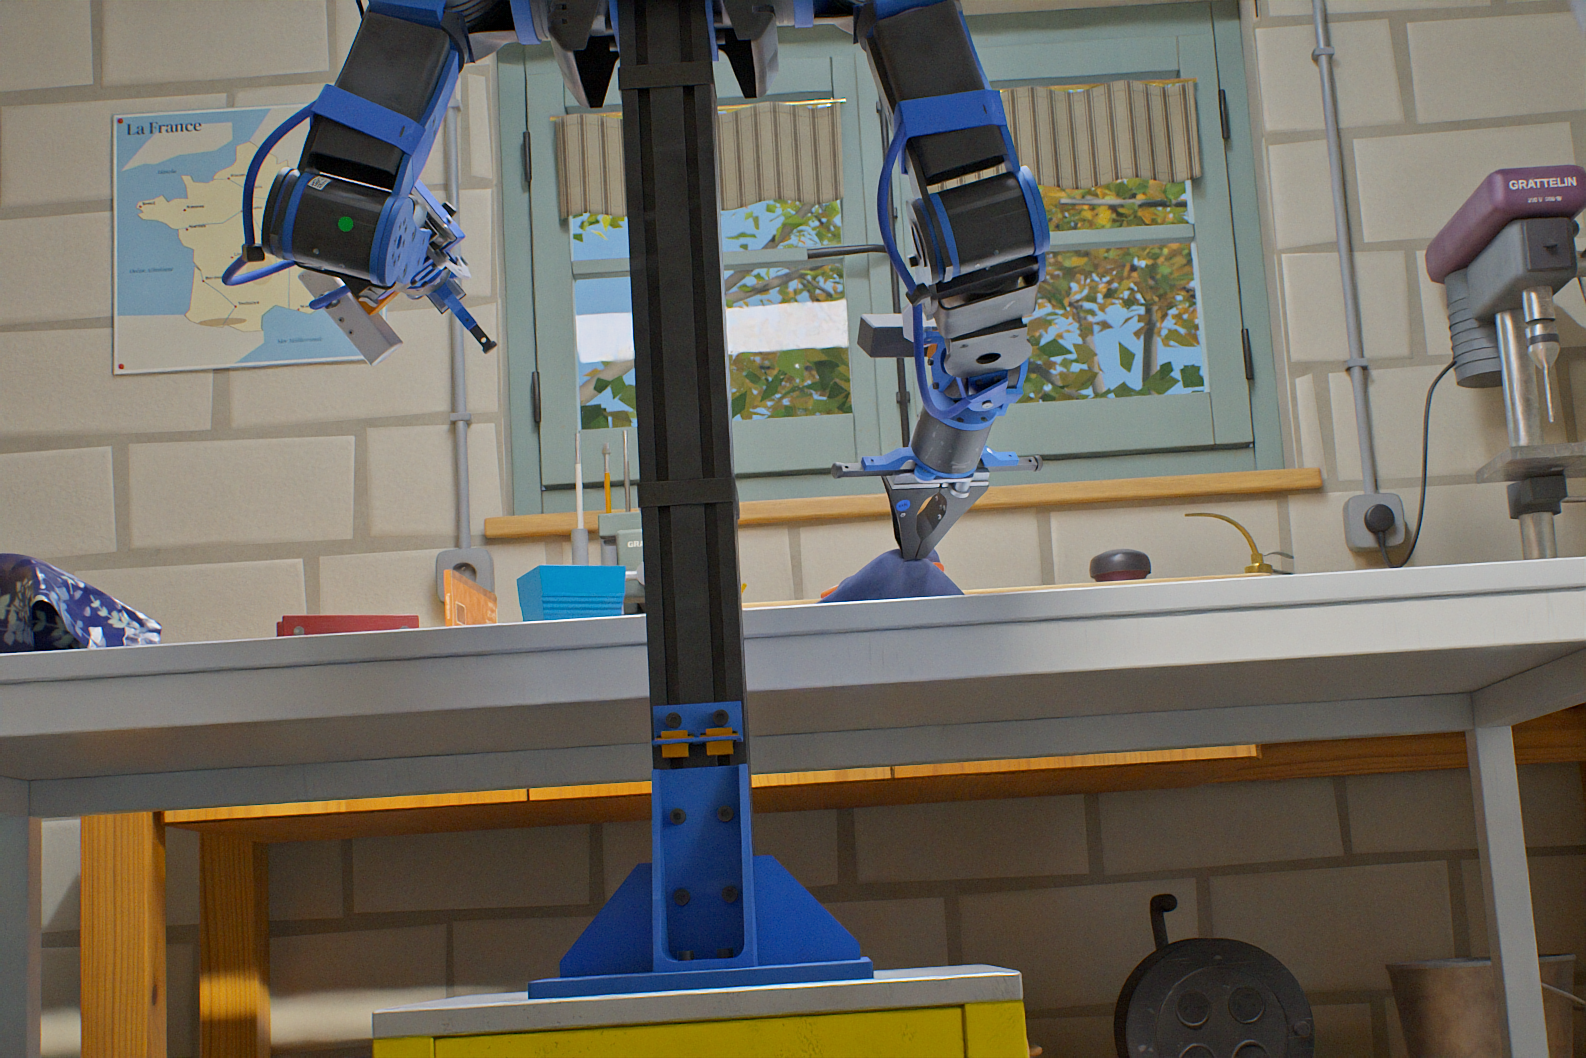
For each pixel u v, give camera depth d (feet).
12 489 10.922
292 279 11.081
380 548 10.858
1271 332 11.298
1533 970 7.586
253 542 10.867
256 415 10.980
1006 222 4.700
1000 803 10.602
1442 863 10.528
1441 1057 9.159
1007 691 6.810
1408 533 10.817
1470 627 5.234
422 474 10.915
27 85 11.302
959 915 10.514
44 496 10.915
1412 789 10.592
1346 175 11.151
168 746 6.930
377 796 7.807
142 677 5.261
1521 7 11.302
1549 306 9.869
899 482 5.630
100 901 8.600
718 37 4.990
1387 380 10.954
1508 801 7.689
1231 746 8.665
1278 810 10.583
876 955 10.475
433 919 10.534
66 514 10.899
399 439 10.947
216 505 10.901
